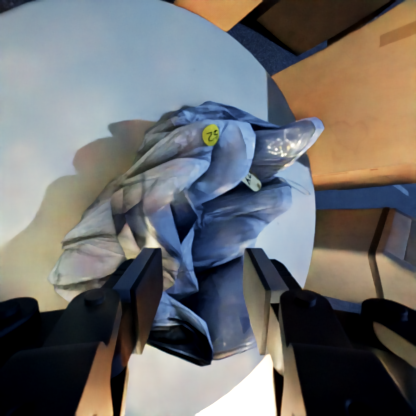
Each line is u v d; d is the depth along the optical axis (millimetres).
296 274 497
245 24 1393
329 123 968
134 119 287
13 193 207
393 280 852
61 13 236
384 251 843
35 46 221
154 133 265
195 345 178
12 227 205
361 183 1156
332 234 1081
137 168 235
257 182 291
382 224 956
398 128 757
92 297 51
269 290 60
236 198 282
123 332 54
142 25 296
